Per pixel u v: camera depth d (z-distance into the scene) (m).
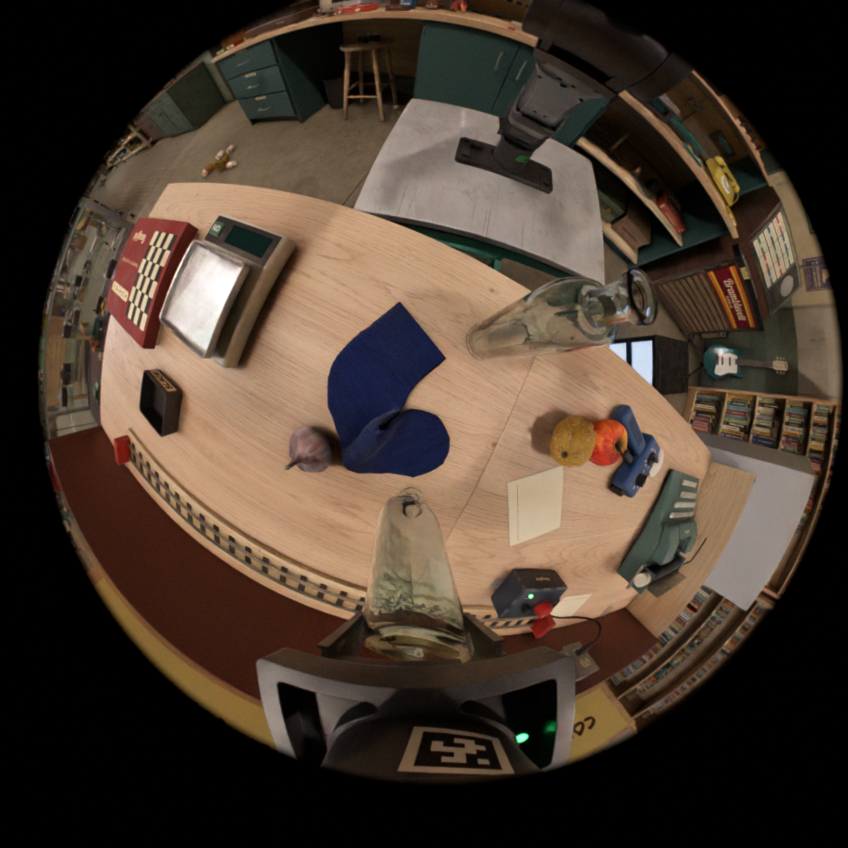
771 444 0.438
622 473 0.326
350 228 0.259
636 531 0.380
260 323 0.249
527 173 0.300
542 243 0.319
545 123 0.145
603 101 0.320
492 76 0.417
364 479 0.280
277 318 0.252
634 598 0.439
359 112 0.891
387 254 0.269
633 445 0.311
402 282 0.274
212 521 0.231
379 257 0.268
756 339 0.793
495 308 0.293
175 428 0.219
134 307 0.158
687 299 1.018
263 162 0.827
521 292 0.297
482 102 0.584
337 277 0.262
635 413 0.344
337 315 0.265
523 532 0.319
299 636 0.198
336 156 0.913
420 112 0.272
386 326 0.266
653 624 0.284
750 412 0.744
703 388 1.245
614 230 1.090
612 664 0.189
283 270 0.249
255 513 0.256
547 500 0.321
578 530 0.341
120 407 0.184
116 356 0.176
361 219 0.260
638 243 1.040
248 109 0.532
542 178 0.304
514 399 0.303
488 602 0.324
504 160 0.273
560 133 0.601
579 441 0.257
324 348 0.265
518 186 0.309
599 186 0.879
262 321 0.249
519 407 0.305
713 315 0.905
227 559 0.245
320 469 0.241
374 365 0.267
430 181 0.288
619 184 0.907
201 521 0.219
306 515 0.269
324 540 0.275
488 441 0.301
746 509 0.274
